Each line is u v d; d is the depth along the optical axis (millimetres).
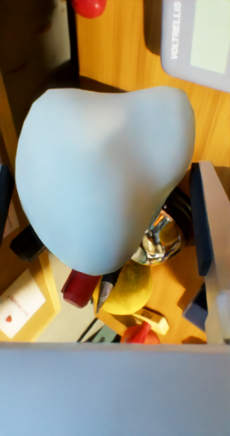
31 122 94
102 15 251
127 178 90
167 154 97
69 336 776
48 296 530
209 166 106
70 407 53
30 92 304
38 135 90
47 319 576
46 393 54
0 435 51
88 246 91
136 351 56
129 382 54
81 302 243
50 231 96
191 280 418
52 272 530
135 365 55
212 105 245
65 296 245
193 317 456
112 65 275
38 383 54
